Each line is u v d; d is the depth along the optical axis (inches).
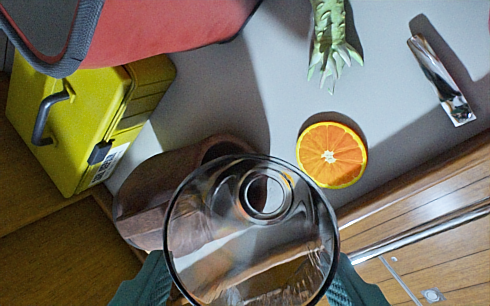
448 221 11.90
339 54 10.89
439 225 12.12
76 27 7.02
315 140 13.28
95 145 16.92
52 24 9.34
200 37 11.21
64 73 8.05
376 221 51.27
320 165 13.55
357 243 54.61
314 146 13.38
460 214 11.62
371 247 14.15
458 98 9.89
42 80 17.14
